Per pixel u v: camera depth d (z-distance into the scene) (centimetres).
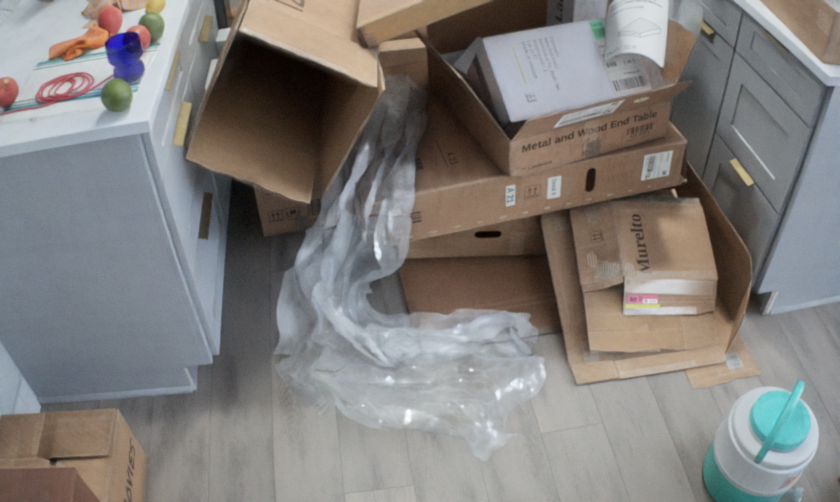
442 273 230.2
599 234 212.9
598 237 212.6
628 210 215.1
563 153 194.6
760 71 185.4
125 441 164.5
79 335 175.4
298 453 182.4
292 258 237.2
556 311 217.4
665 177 211.5
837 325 209.9
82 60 157.3
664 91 184.1
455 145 208.4
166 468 177.6
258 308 220.7
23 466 148.1
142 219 153.3
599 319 204.7
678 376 198.5
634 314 205.9
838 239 196.2
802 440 146.6
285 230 244.8
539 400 194.3
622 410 190.7
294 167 189.5
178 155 167.7
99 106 139.8
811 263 201.8
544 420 189.3
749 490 154.0
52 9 186.4
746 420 155.7
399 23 169.6
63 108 140.4
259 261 236.3
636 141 202.2
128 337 178.7
